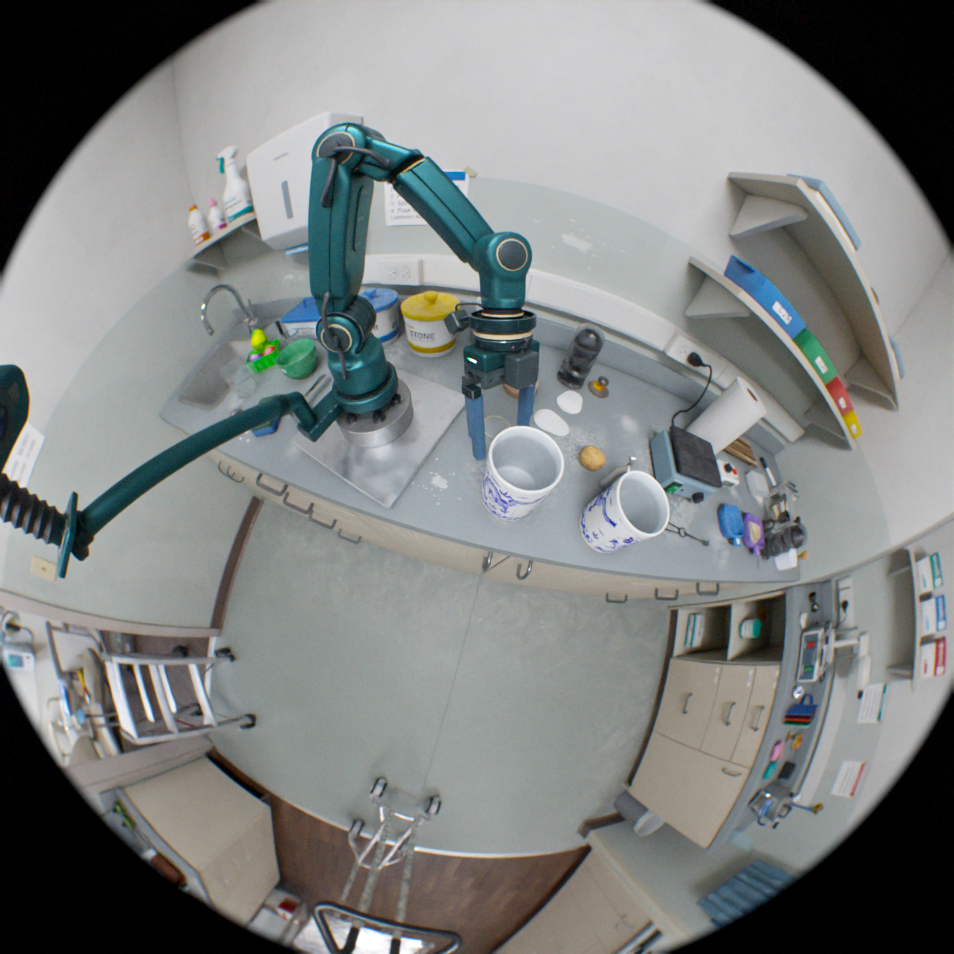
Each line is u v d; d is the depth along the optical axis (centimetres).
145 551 34.4
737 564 38.1
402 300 59.4
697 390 58.3
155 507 42.5
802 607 32.8
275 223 26.8
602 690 89.4
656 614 110.9
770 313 19.1
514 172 26.8
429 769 61.2
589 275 44.7
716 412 41.8
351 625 96.6
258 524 110.9
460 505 39.9
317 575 105.3
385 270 48.3
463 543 39.5
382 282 51.5
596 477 45.2
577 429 50.3
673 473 39.9
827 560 24.9
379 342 32.9
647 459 49.0
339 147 6.0
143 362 26.3
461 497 40.6
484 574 95.0
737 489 49.1
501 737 75.5
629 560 37.8
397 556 116.9
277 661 76.9
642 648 100.9
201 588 66.2
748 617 64.0
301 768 42.5
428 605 107.3
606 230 33.7
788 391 40.2
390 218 38.5
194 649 58.1
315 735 59.5
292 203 23.4
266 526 111.5
